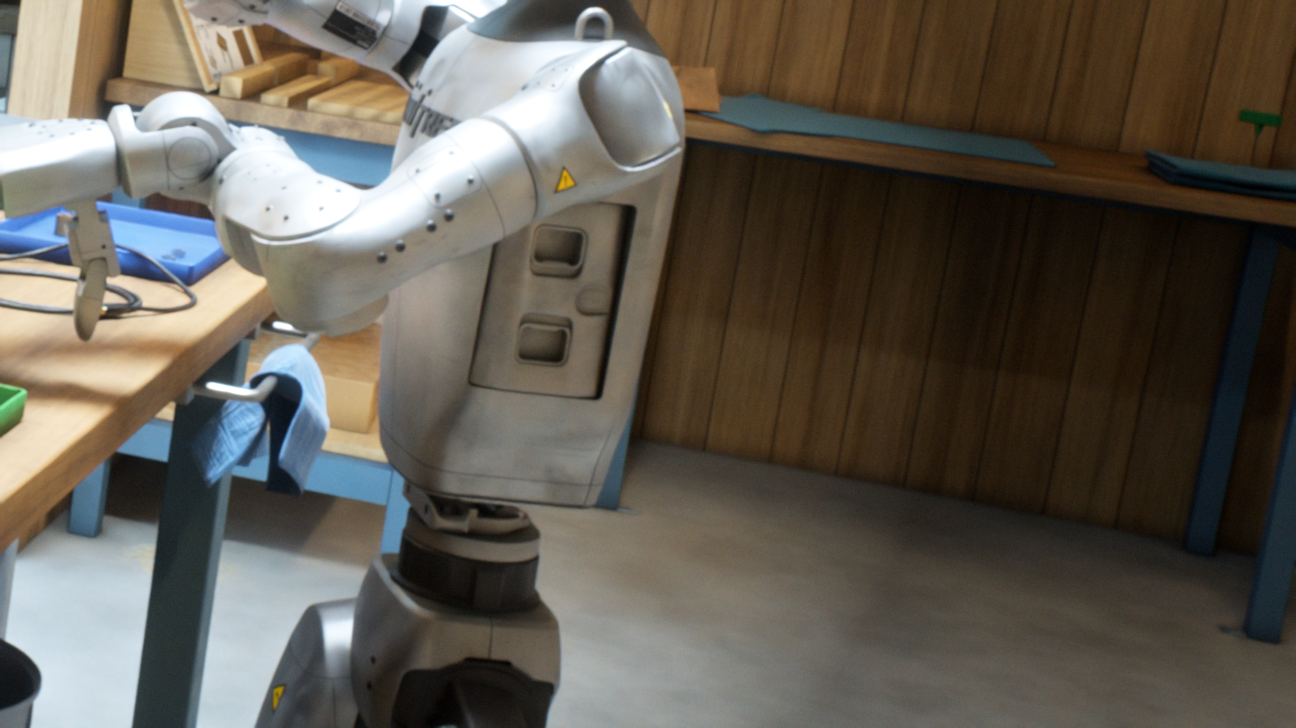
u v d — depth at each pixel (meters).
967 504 5.230
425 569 1.509
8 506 1.211
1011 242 5.177
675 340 5.387
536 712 1.493
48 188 1.380
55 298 1.710
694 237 5.348
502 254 1.407
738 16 5.264
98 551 4.057
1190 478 5.146
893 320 5.260
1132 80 5.077
